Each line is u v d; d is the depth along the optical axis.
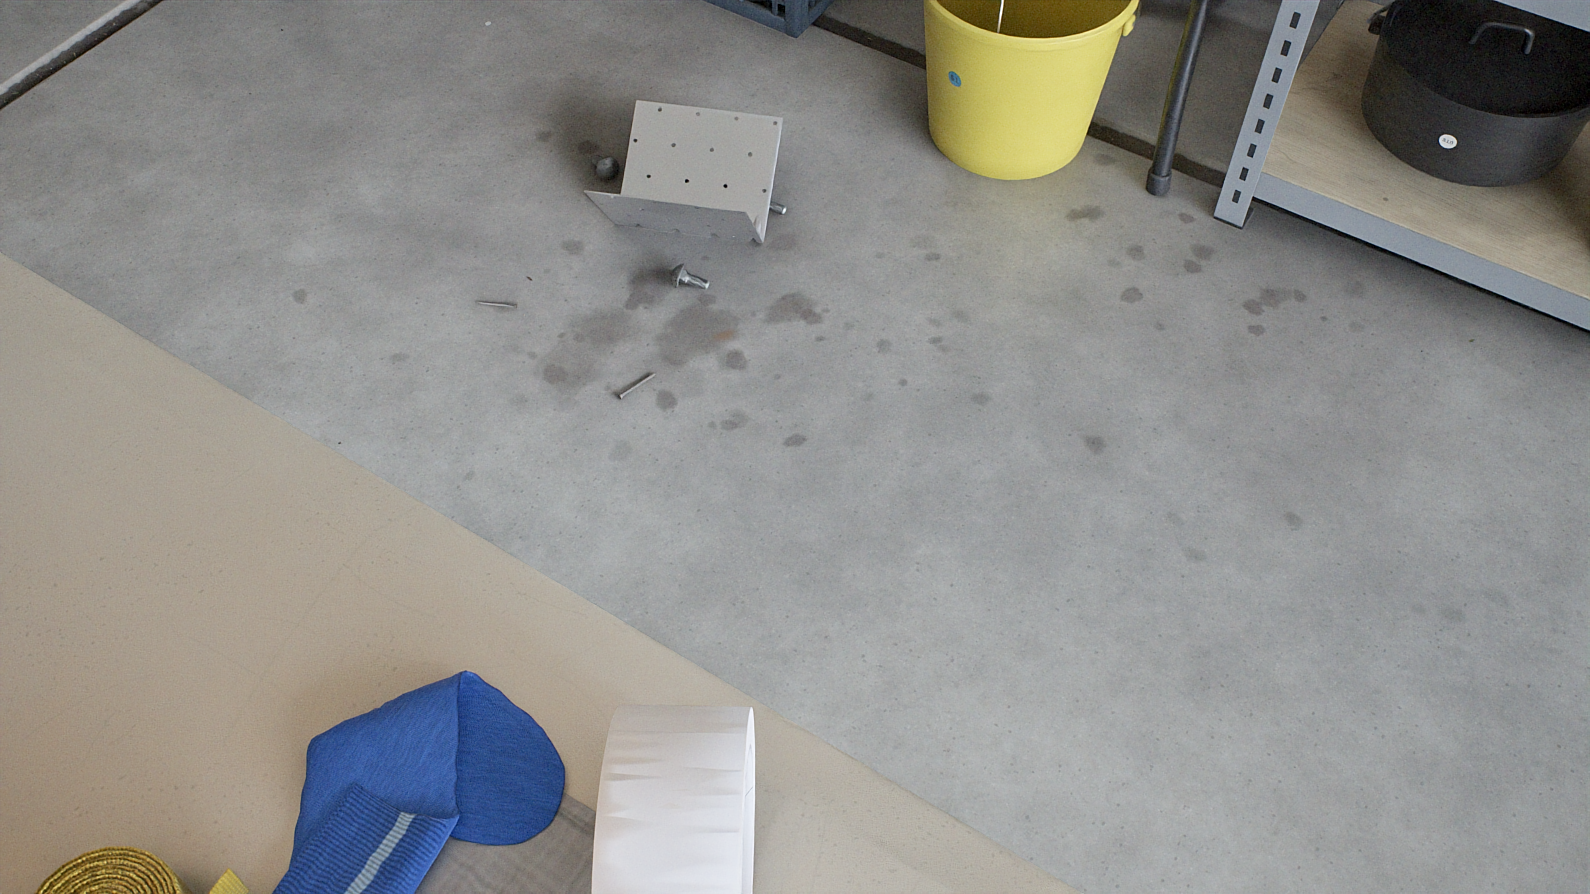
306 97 1.977
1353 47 1.881
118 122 1.947
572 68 2.013
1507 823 1.347
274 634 0.638
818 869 0.573
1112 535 1.542
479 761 0.597
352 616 0.643
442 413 1.645
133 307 1.744
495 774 0.594
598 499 1.572
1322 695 1.428
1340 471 1.593
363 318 1.732
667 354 1.697
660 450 1.612
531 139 1.925
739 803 0.477
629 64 2.018
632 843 0.471
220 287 1.763
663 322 1.728
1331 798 1.363
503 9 2.094
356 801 0.584
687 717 0.510
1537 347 1.700
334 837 0.576
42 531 0.671
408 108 1.963
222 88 1.989
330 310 1.740
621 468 1.597
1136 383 1.669
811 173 1.884
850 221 1.830
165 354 0.753
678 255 1.795
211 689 0.621
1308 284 1.762
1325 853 1.331
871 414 1.642
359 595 0.650
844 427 1.631
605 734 0.608
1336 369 1.681
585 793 0.593
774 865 0.574
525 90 1.985
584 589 1.503
